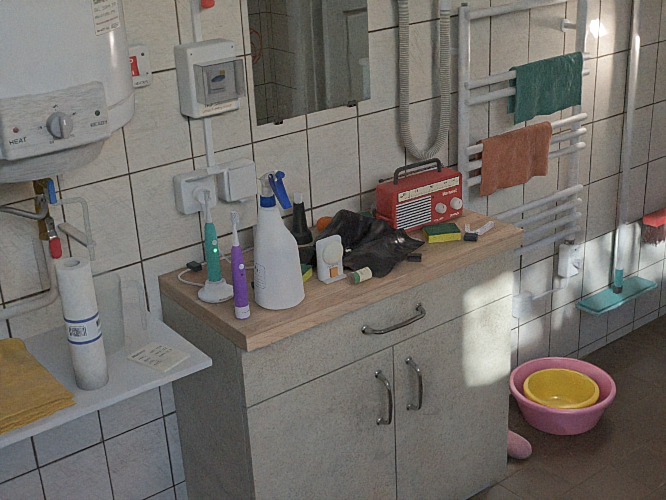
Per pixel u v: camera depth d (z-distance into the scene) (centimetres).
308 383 199.2
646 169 316.1
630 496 255.7
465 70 239.1
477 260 216.7
